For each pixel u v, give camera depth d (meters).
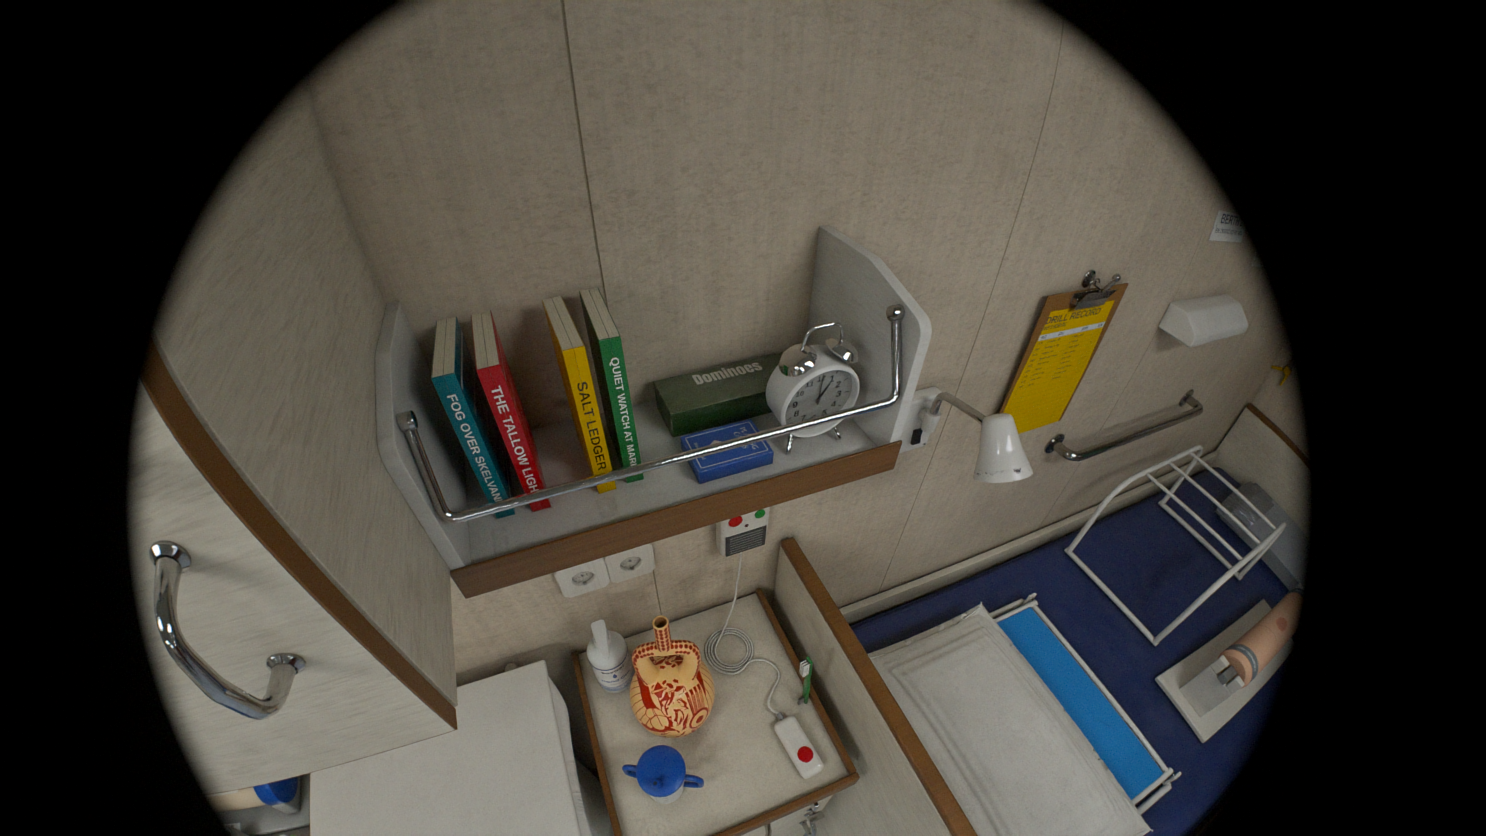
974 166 0.608
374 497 0.340
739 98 0.469
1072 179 0.672
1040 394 0.996
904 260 0.675
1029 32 0.496
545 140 0.437
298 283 0.288
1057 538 1.592
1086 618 1.325
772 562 1.084
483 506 0.439
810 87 0.482
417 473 0.408
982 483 1.192
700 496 0.562
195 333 0.175
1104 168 0.675
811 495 0.968
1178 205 0.783
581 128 0.441
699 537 0.930
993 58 0.512
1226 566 1.410
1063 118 0.595
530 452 0.495
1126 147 0.659
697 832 0.812
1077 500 1.516
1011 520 1.412
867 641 1.301
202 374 0.178
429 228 0.450
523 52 0.381
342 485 0.294
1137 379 1.148
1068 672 1.161
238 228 0.218
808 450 0.612
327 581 0.249
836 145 0.534
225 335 0.199
